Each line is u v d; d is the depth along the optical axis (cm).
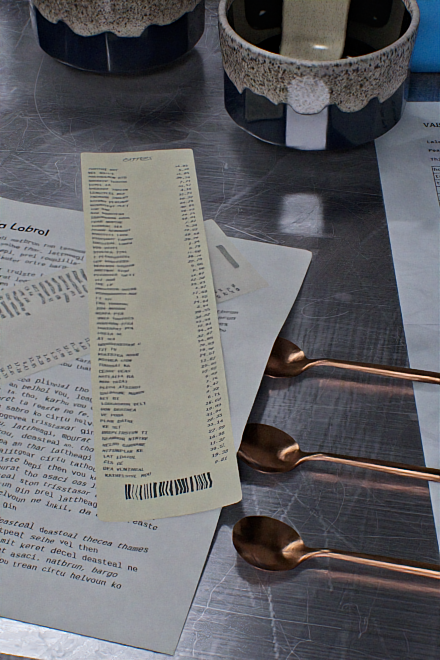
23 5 101.7
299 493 68.3
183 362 74.3
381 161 87.6
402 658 61.4
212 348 74.6
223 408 71.0
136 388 73.2
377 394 73.1
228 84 86.8
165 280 79.3
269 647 61.9
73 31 90.6
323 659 61.4
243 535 65.4
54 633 62.5
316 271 80.2
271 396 73.0
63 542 66.0
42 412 72.1
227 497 67.0
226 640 62.1
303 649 61.8
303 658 61.5
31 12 94.2
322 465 69.6
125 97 93.1
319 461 69.7
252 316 76.5
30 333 76.3
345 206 84.5
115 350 75.1
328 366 74.6
